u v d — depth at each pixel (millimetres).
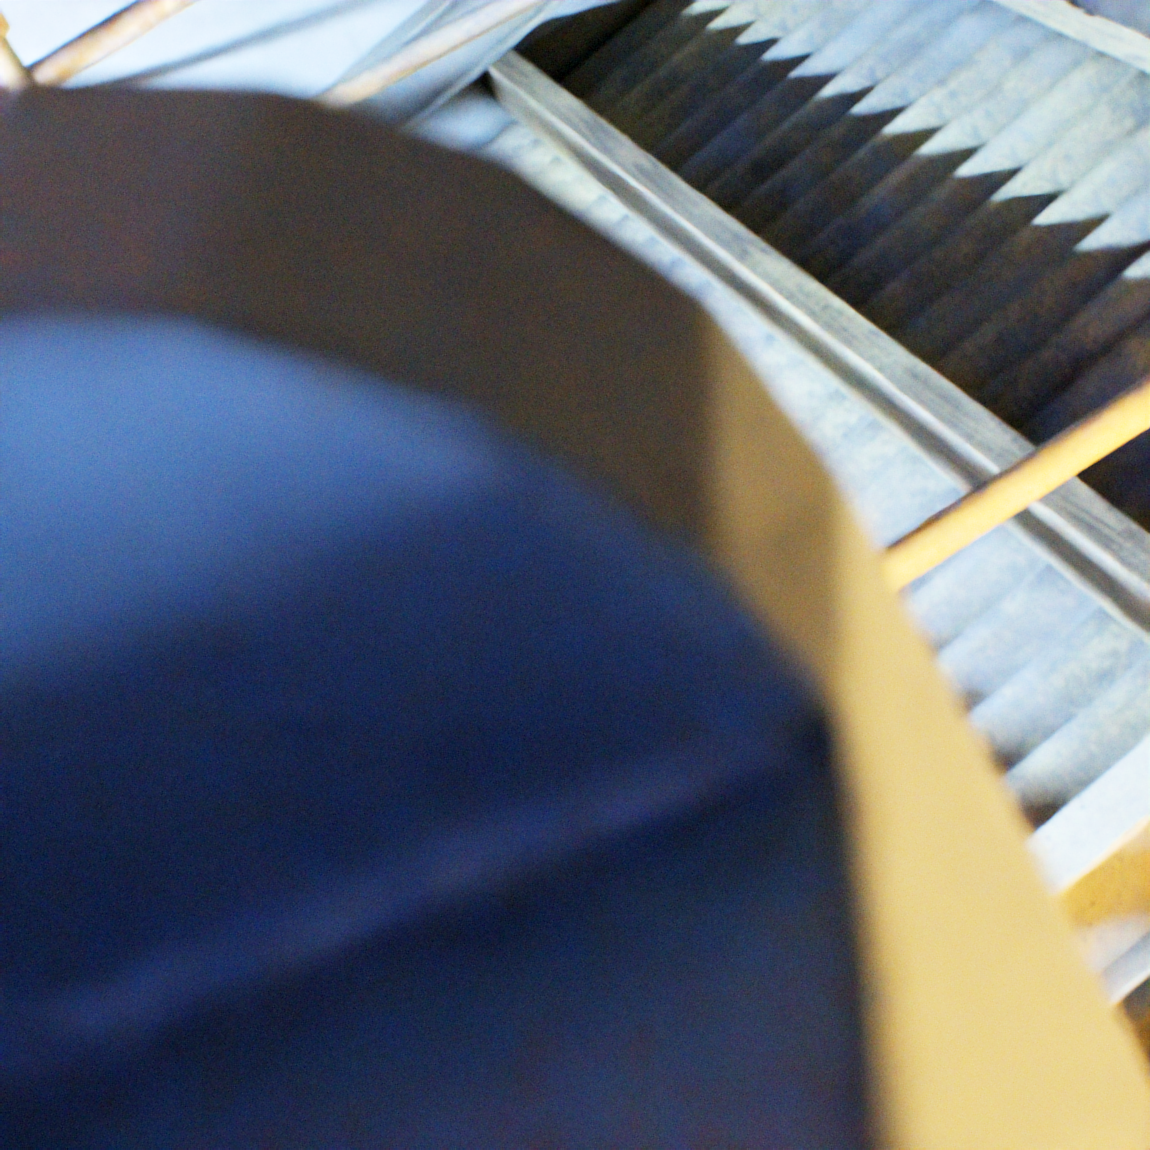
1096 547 3398
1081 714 3463
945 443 3828
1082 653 3562
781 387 4466
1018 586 3800
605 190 5283
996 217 4455
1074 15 4564
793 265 4376
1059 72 4703
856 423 4322
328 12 5756
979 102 4723
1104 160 4439
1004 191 4467
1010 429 3699
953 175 4598
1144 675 3443
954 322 4326
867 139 4961
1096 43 4546
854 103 5089
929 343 4326
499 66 5703
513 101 5711
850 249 4708
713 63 5493
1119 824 2797
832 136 4975
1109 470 3814
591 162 5239
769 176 5090
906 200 4707
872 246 4598
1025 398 4069
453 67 5770
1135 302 4067
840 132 4973
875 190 4726
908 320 4447
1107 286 4182
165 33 5672
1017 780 3446
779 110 5222
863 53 5214
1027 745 3549
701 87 5482
